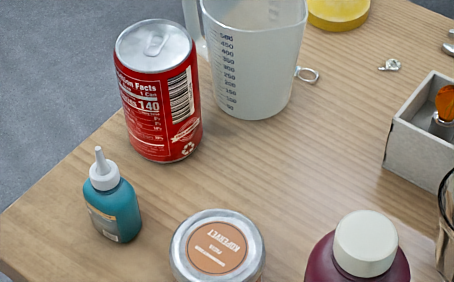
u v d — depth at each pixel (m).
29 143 1.762
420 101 0.637
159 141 0.628
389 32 0.760
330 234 0.437
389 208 0.622
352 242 0.399
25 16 2.054
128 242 0.606
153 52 0.582
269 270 0.587
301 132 0.677
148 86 0.575
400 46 0.747
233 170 0.651
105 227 0.588
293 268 0.588
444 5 2.051
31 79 1.897
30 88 1.877
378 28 0.765
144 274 0.587
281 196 0.632
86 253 0.600
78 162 0.660
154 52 0.582
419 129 0.591
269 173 0.648
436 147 0.589
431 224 0.611
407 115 0.622
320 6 0.757
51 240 0.608
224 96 0.671
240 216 0.557
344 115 0.689
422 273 0.583
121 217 0.572
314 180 0.642
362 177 0.643
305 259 0.593
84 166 0.657
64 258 0.597
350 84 0.715
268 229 0.611
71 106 1.835
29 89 1.875
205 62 0.738
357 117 0.688
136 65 0.575
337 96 0.705
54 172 0.653
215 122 0.687
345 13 0.752
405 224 0.612
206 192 0.636
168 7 2.067
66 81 1.890
